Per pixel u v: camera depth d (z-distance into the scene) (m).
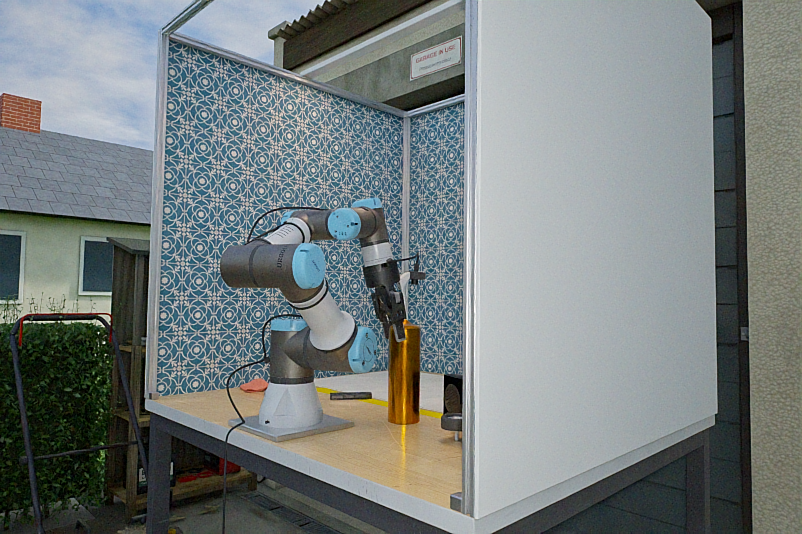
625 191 0.994
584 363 0.869
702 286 1.276
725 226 1.764
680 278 1.177
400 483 0.797
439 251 1.980
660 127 1.120
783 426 1.491
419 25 1.433
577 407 0.849
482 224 0.692
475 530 0.676
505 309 0.722
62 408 2.611
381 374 1.901
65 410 2.653
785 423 1.488
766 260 1.536
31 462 2.064
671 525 1.837
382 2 2.694
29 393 2.505
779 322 1.508
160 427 1.369
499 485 0.703
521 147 0.759
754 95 1.575
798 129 1.497
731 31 1.755
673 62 1.183
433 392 1.556
